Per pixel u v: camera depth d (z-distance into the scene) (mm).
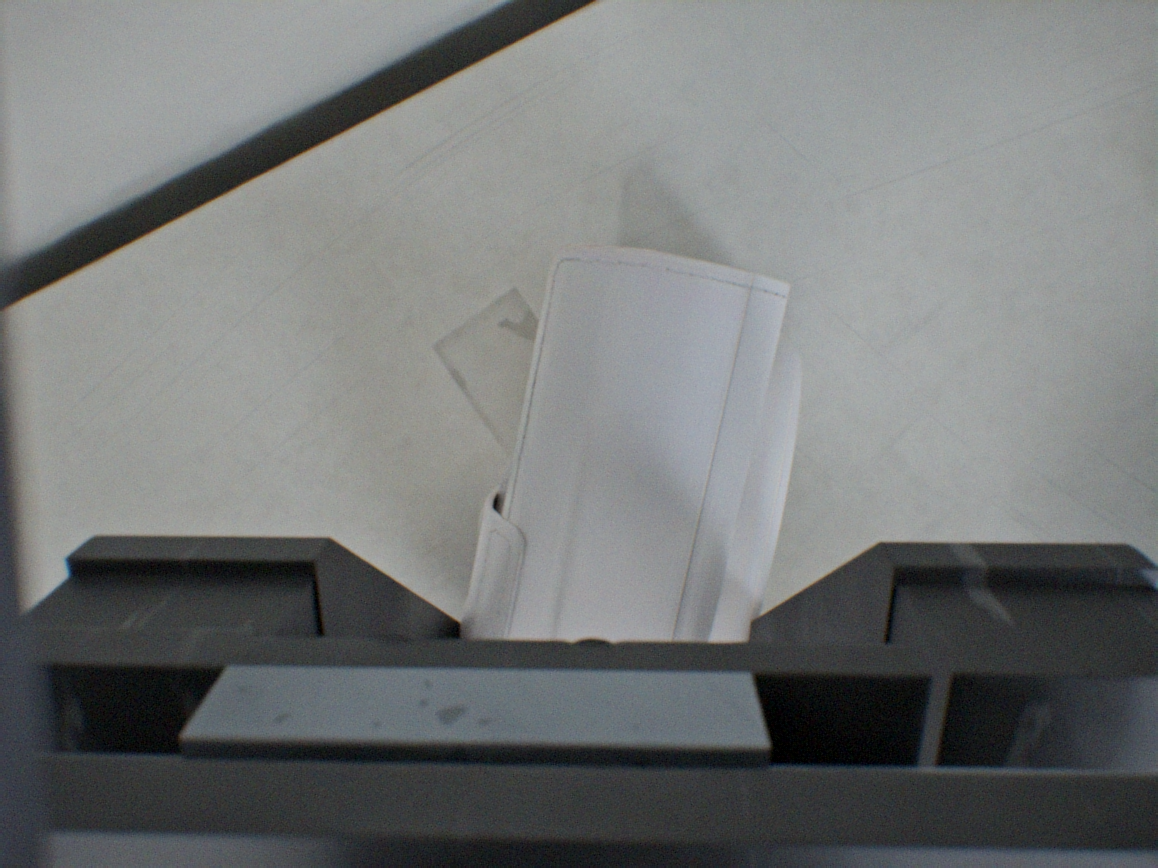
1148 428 244
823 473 257
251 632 70
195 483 282
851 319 251
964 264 245
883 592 85
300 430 276
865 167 245
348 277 268
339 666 65
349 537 278
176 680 66
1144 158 236
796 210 249
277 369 274
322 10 231
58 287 280
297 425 275
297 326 272
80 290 279
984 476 251
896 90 242
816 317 252
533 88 254
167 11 202
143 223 321
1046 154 239
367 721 59
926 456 253
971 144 241
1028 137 239
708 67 247
